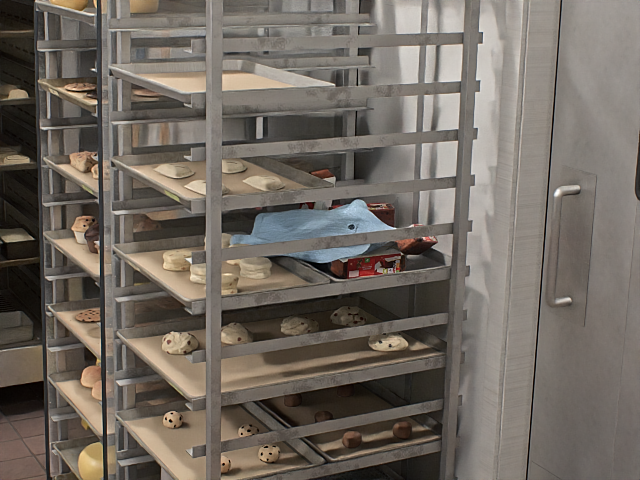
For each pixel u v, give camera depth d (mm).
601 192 2481
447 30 2782
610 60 2417
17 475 4038
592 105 2477
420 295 2997
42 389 4767
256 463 2718
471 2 2543
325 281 2578
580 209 2541
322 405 3048
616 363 2493
